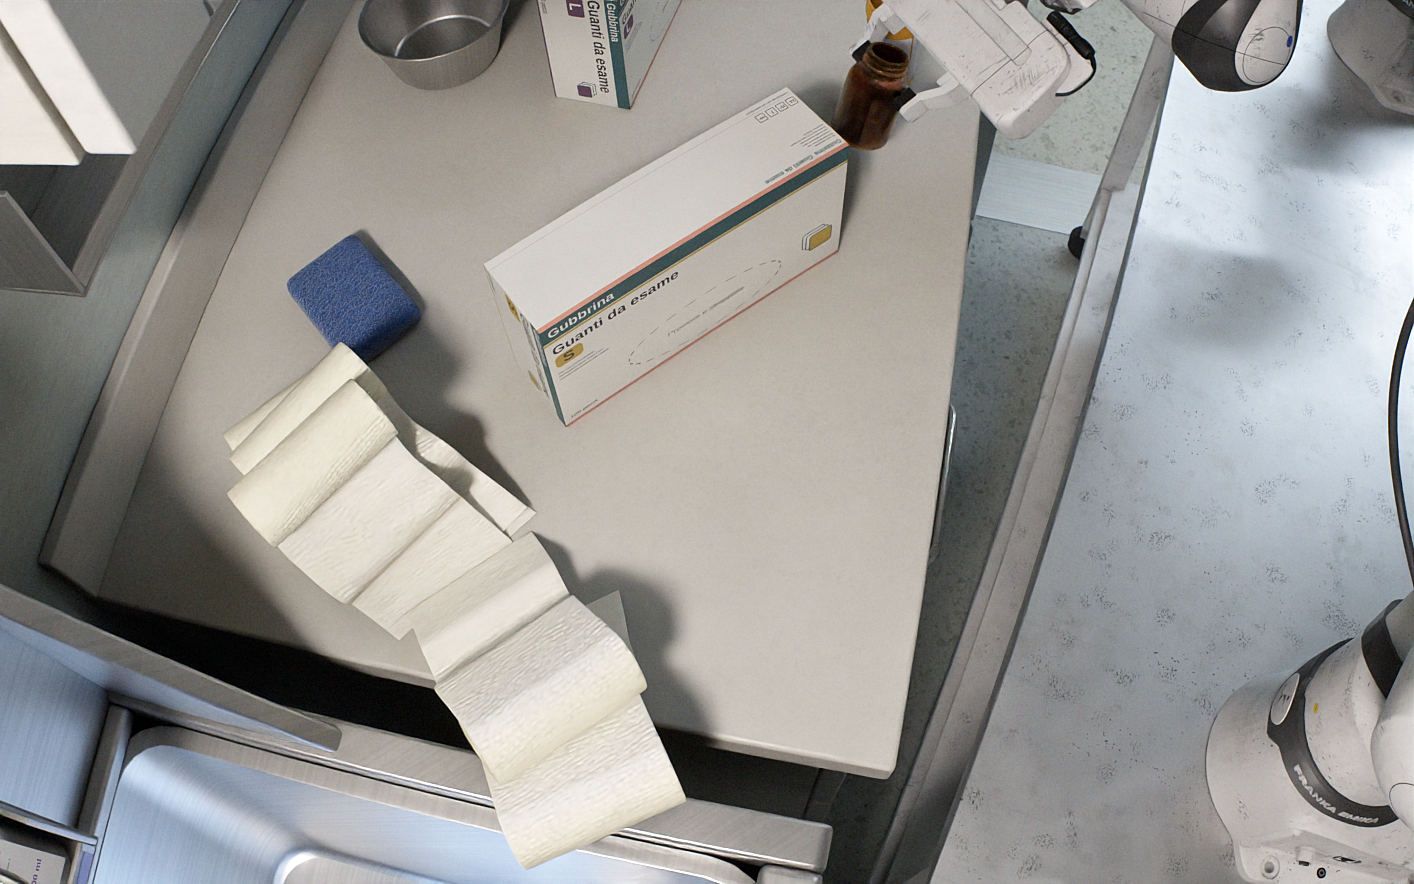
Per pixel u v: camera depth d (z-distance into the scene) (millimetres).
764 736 740
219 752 731
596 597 776
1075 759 818
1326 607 846
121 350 781
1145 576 862
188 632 846
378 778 721
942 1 764
